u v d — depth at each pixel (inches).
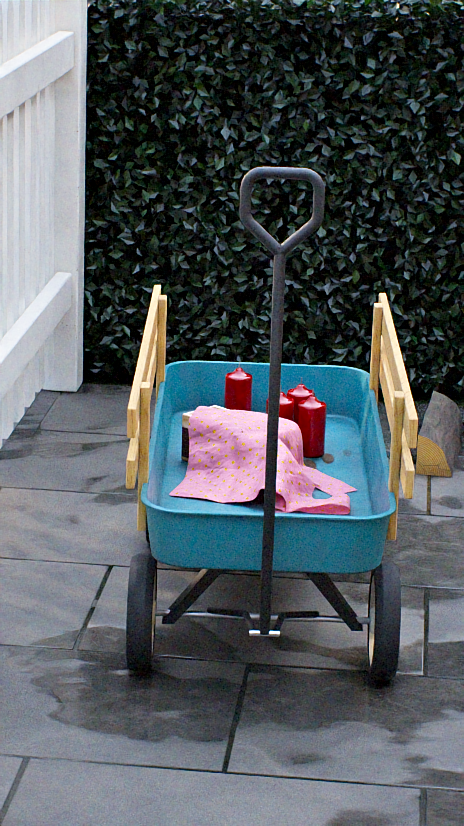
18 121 169.59
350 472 145.30
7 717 126.32
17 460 174.81
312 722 127.09
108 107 192.33
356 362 198.17
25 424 184.87
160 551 126.65
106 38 189.44
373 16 186.45
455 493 170.38
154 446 136.82
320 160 191.87
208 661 135.47
